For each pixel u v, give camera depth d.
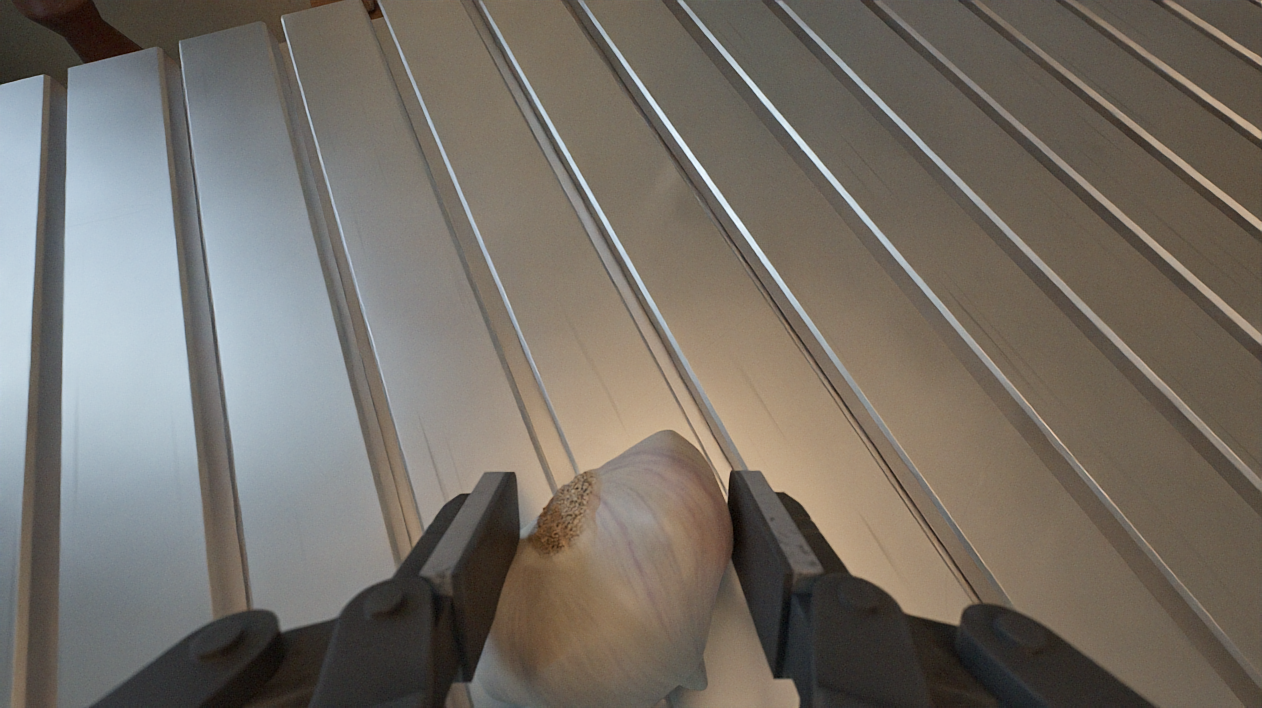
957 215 0.187
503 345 0.175
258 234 0.180
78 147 0.197
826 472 0.145
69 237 0.178
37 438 0.148
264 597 0.129
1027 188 0.194
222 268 0.173
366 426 0.151
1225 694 0.123
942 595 0.131
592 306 0.168
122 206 0.184
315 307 0.167
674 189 0.191
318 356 0.159
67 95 0.222
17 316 0.164
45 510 0.142
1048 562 0.135
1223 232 0.185
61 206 0.193
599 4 0.242
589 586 0.088
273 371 0.157
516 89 0.232
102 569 0.132
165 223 0.181
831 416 0.152
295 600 0.129
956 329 0.168
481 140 0.201
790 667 0.072
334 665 0.053
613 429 0.150
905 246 0.181
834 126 0.207
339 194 0.188
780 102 0.213
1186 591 0.133
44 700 0.124
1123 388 0.158
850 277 0.175
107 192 0.187
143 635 0.125
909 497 0.154
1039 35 0.235
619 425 0.150
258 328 0.163
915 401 0.155
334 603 0.129
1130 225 0.187
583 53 0.226
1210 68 0.226
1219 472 0.153
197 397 0.154
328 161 0.195
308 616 0.127
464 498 0.098
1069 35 0.236
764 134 0.205
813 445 0.148
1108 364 0.161
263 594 0.130
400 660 0.054
